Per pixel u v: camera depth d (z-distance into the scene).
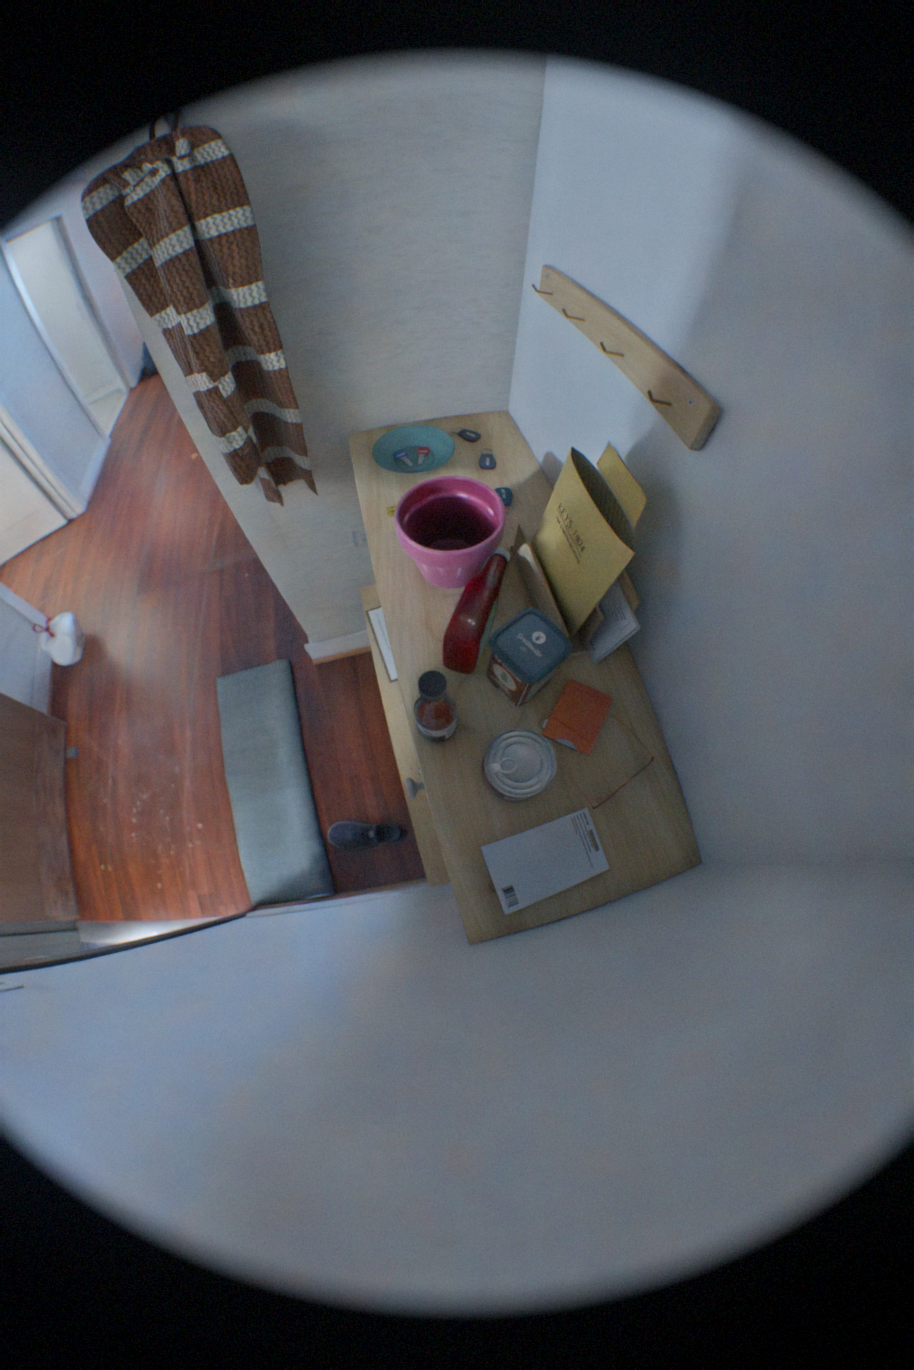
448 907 0.844
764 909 0.277
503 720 0.594
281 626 1.718
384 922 0.810
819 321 0.157
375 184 0.306
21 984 0.274
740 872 0.411
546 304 0.501
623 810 0.555
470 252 0.458
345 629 1.542
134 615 1.734
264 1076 0.188
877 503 0.190
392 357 0.640
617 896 0.516
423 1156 0.106
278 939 0.765
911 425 0.134
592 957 0.335
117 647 1.677
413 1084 0.177
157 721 1.569
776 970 0.177
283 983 0.431
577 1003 0.248
